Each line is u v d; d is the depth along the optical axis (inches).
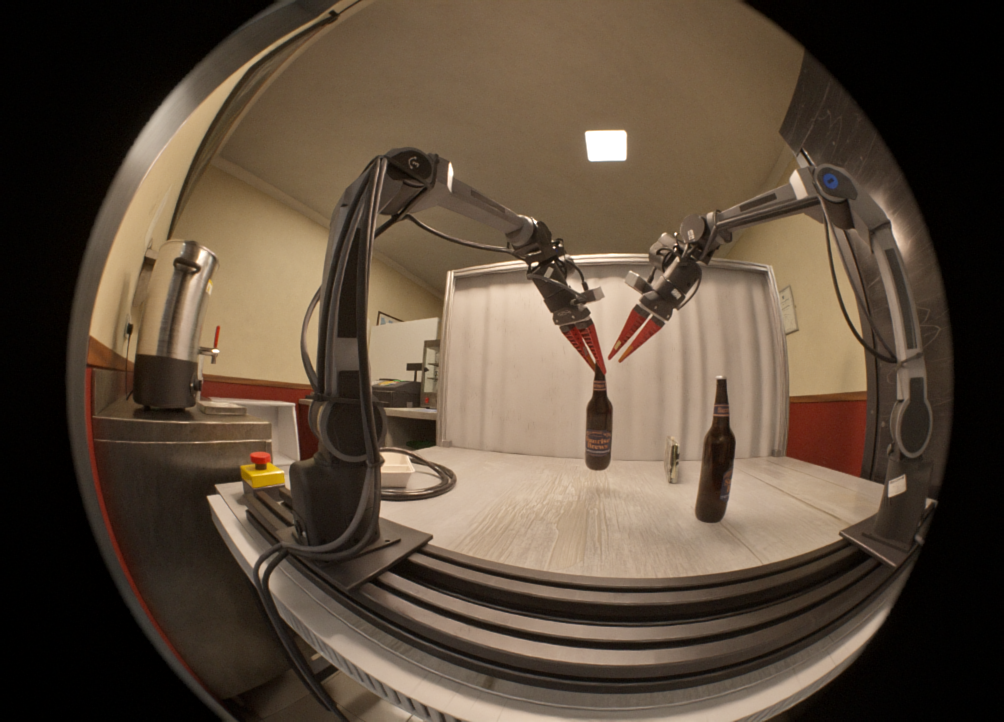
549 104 37.76
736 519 12.48
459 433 42.59
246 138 25.66
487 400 41.21
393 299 118.65
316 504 6.93
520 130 46.24
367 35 14.33
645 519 15.36
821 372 34.73
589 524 15.45
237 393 50.94
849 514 6.13
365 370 6.28
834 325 28.78
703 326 32.25
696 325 32.46
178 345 11.79
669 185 56.60
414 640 5.22
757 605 4.38
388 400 63.74
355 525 6.87
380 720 10.70
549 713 3.10
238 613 9.30
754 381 28.85
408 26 15.04
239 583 11.18
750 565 7.43
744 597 4.61
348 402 7.62
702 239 13.37
